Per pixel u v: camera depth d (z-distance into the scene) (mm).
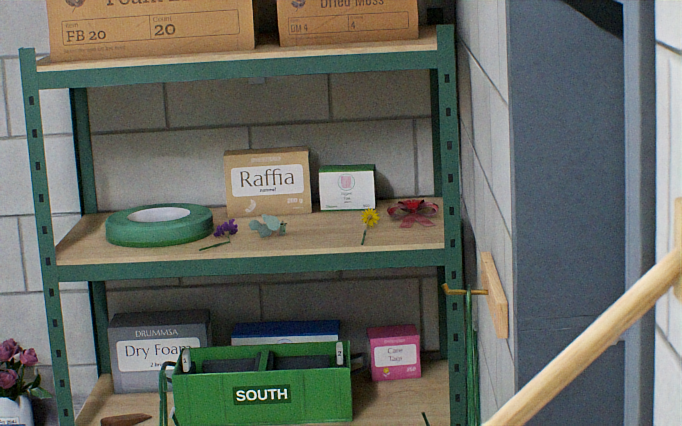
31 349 3181
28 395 3181
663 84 856
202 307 3277
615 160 1769
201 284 3263
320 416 2921
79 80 2692
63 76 2690
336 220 3012
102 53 2736
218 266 2784
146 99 3153
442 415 2933
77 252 2843
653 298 742
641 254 908
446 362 3272
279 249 2781
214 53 2717
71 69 2688
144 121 3166
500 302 2067
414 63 2675
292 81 3138
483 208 2517
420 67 2677
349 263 2778
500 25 1982
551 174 1775
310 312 3276
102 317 3283
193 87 3145
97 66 2685
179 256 2781
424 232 2860
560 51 1734
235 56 2677
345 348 3077
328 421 2924
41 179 2741
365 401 3042
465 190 3053
